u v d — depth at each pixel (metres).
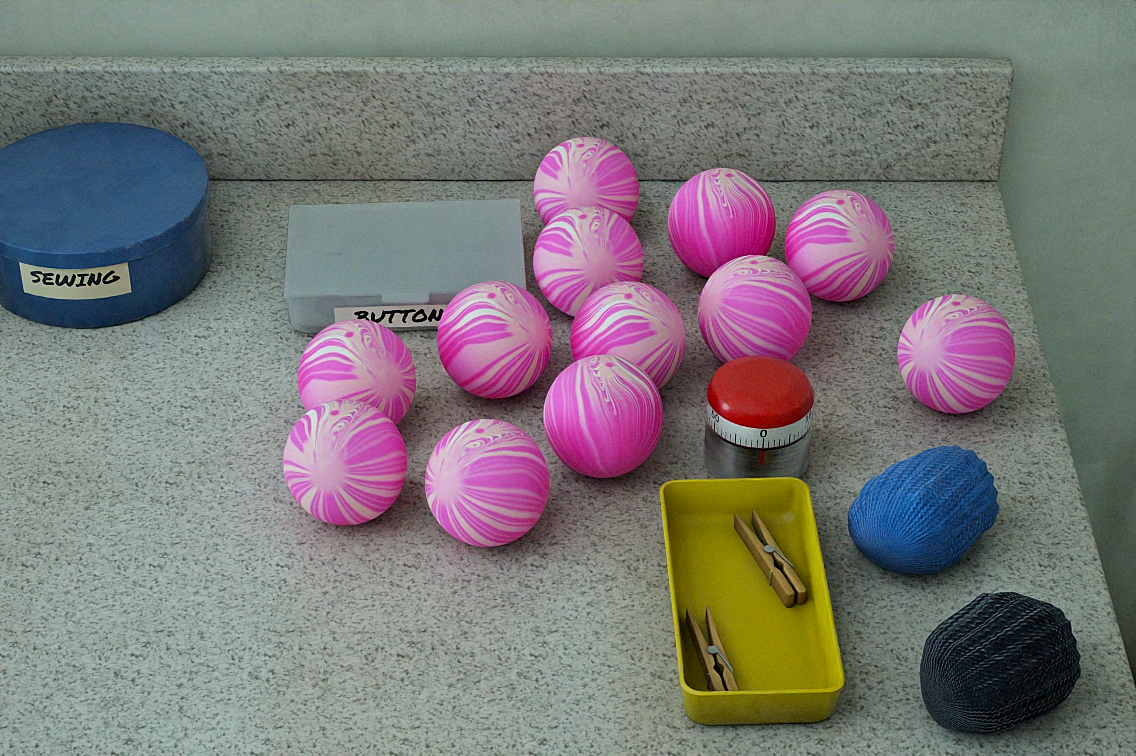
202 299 1.525
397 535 1.345
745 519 1.349
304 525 1.351
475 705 1.239
